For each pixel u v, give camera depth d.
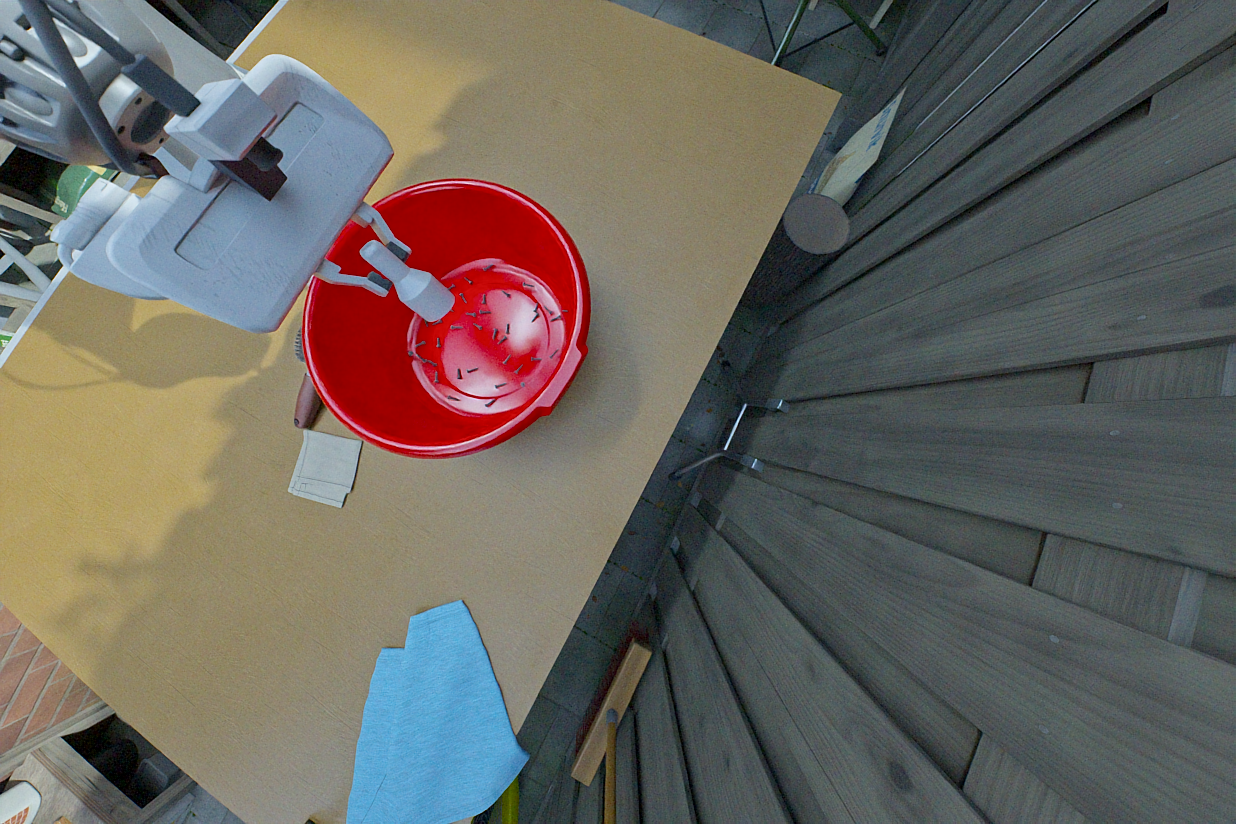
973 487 0.301
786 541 0.521
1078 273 0.296
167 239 0.148
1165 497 0.190
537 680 0.398
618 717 0.699
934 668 0.261
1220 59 0.262
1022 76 0.490
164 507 0.440
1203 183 0.234
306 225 0.192
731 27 1.422
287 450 0.450
